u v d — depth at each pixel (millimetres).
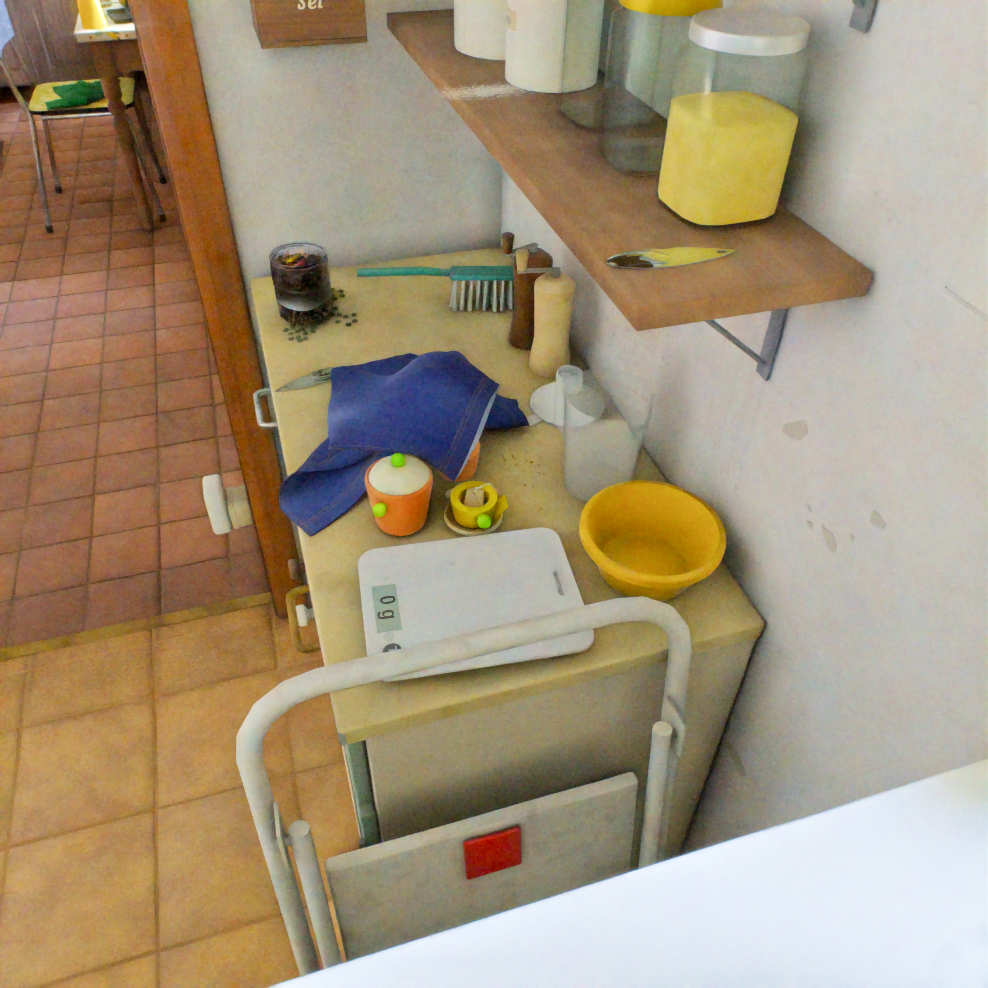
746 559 873
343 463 965
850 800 773
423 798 880
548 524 955
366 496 985
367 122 1294
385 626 819
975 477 562
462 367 1074
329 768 1659
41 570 2037
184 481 2287
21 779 1632
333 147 1303
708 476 919
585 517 874
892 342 613
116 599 1973
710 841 1098
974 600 583
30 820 1571
